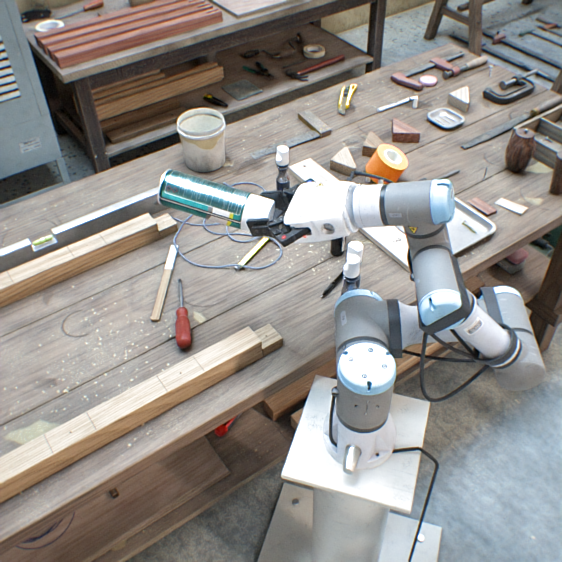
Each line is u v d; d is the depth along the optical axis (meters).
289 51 3.364
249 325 1.224
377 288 1.289
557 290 1.902
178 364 1.103
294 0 2.856
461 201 1.455
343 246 1.347
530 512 1.729
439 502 1.755
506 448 1.869
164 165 1.618
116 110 2.973
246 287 1.299
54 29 2.591
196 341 1.198
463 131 1.705
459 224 1.425
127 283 1.314
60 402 1.106
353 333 1.035
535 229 1.410
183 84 3.104
